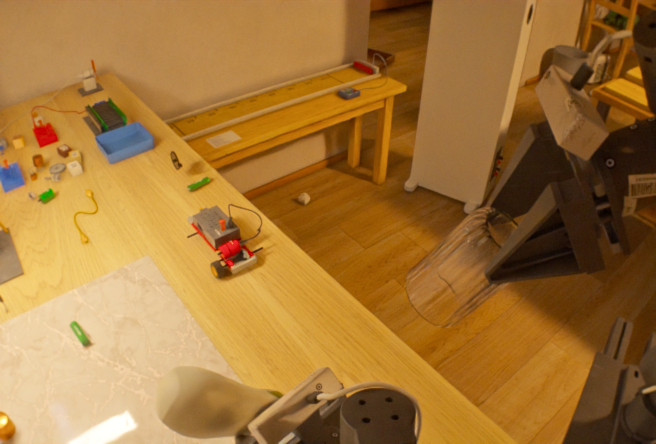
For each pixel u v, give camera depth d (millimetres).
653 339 708
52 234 913
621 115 3125
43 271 836
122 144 1164
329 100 1946
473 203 2227
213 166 1719
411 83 3309
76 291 802
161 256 876
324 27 2040
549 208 314
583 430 589
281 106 1866
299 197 2239
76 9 1376
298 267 865
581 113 282
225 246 839
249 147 1778
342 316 784
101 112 1197
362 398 401
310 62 2095
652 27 279
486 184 2150
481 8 1742
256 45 1880
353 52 2219
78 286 813
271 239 918
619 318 743
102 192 1020
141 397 657
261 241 914
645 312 1784
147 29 1568
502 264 372
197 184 1025
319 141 2385
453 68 1941
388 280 1907
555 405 1488
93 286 813
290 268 862
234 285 828
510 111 2056
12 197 1003
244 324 766
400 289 1872
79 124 1253
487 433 630
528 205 415
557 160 384
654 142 308
